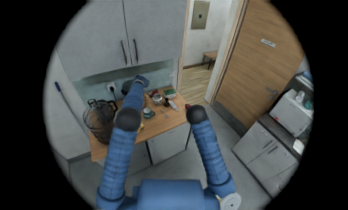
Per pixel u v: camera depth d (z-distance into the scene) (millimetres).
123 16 658
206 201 445
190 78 3536
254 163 1556
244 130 2099
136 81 824
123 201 460
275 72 1380
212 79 2456
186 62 3806
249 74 1711
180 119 1260
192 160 1838
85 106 1218
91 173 1539
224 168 525
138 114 473
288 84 1395
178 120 1249
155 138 1206
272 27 1223
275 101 1617
